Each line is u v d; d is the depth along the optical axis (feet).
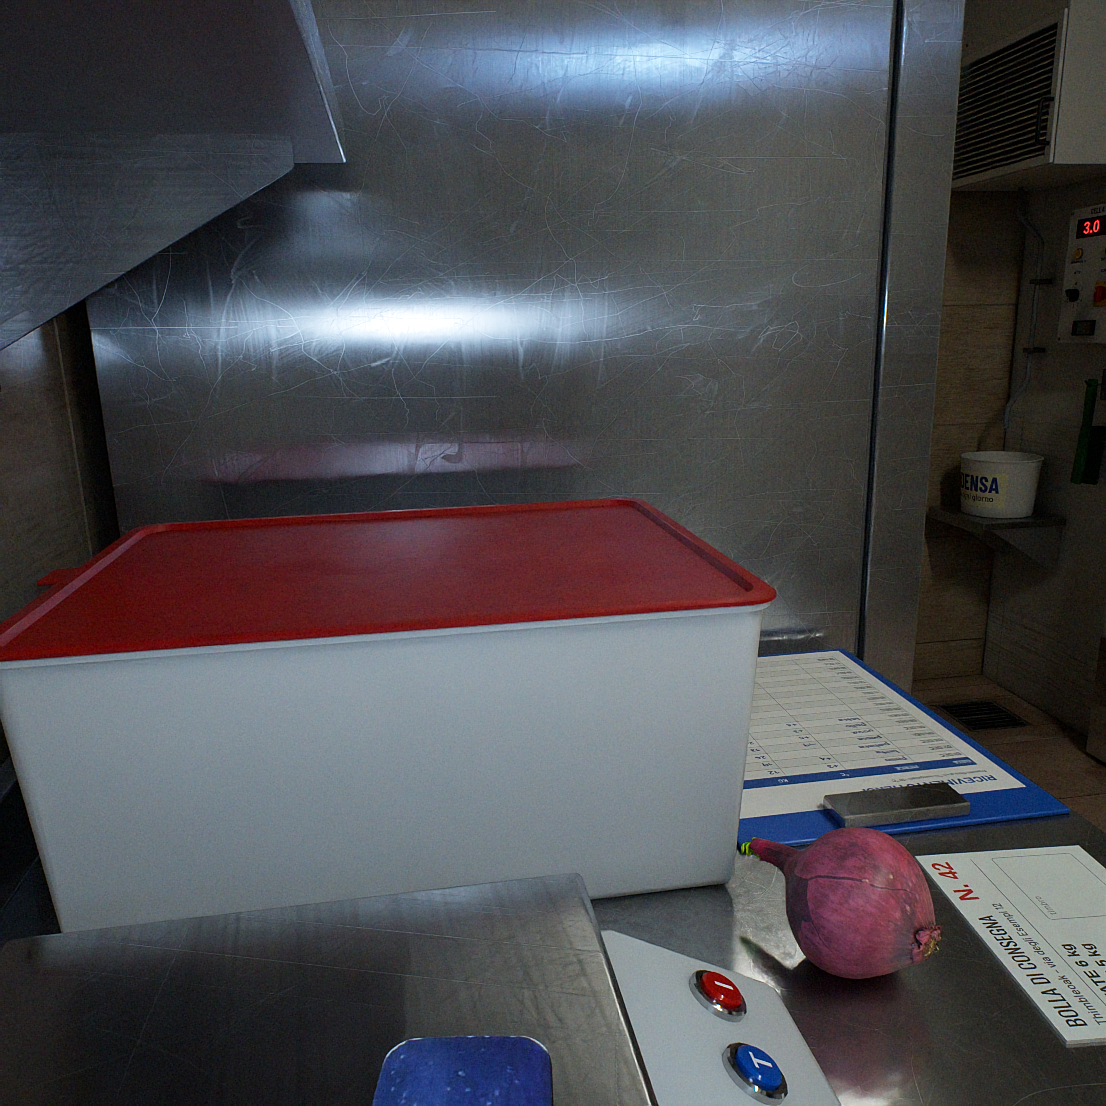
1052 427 8.839
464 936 1.121
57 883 1.493
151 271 2.450
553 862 1.639
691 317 2.716
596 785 1.603
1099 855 1.798
